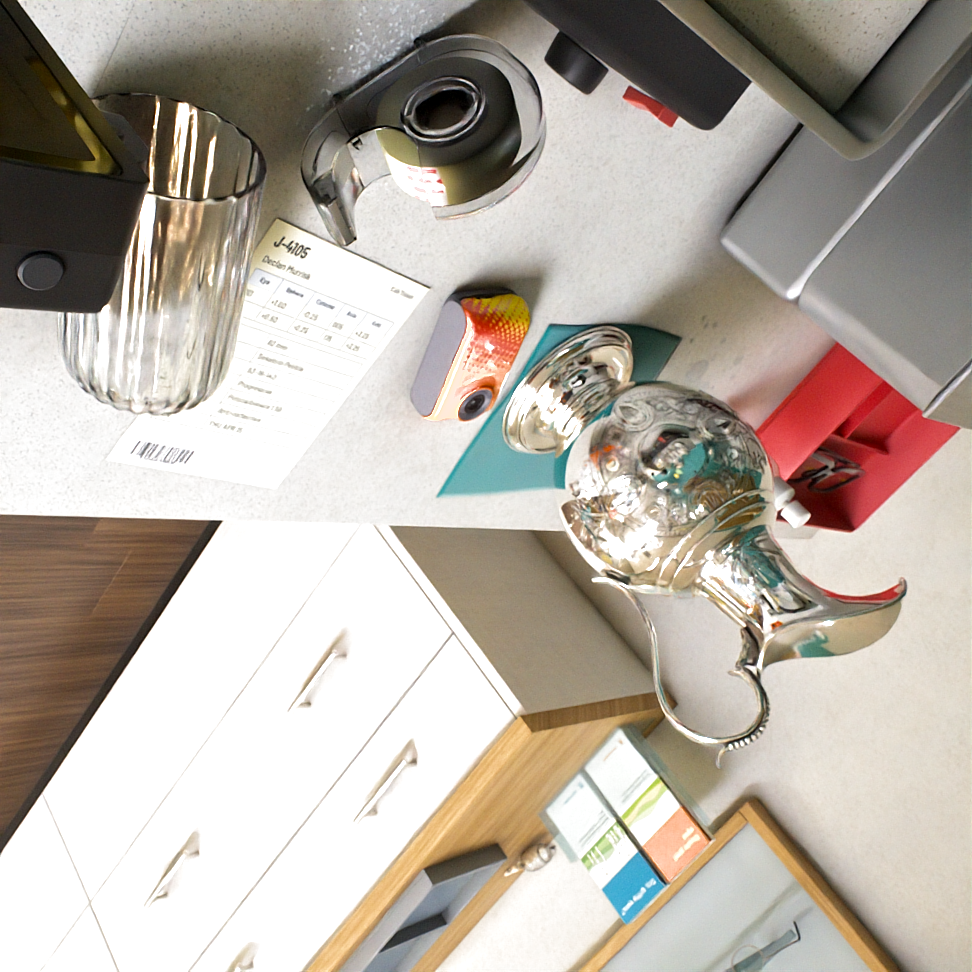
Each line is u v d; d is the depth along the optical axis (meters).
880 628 0.627
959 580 1.584
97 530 1.985
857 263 0.618
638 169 0.602
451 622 1.651
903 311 0.602
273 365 0.544
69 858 2.207
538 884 1.990
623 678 1.796
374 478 0.662
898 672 1.627
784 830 1.719
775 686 1.737
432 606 1.676
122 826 2.114
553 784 1.748
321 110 0.459
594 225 0.614
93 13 0.383
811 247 0.635
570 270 0.630
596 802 1.753
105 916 2.123
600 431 0.635
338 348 0.562
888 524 1.645
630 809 1.715
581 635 1.828
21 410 0.480
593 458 0.630
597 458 0.628
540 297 0.631
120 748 2.134
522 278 0.610
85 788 2.193
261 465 0.592
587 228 0.612
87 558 2.022
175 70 0.412
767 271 0.650
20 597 1.997
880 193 0.615
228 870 1.924
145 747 2.088
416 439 0.659
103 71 0.398
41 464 0.507
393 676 1.717
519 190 0.559
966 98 0.591
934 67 0.472
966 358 0.582
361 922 1.702
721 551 0.616
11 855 2.328
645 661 1.878
